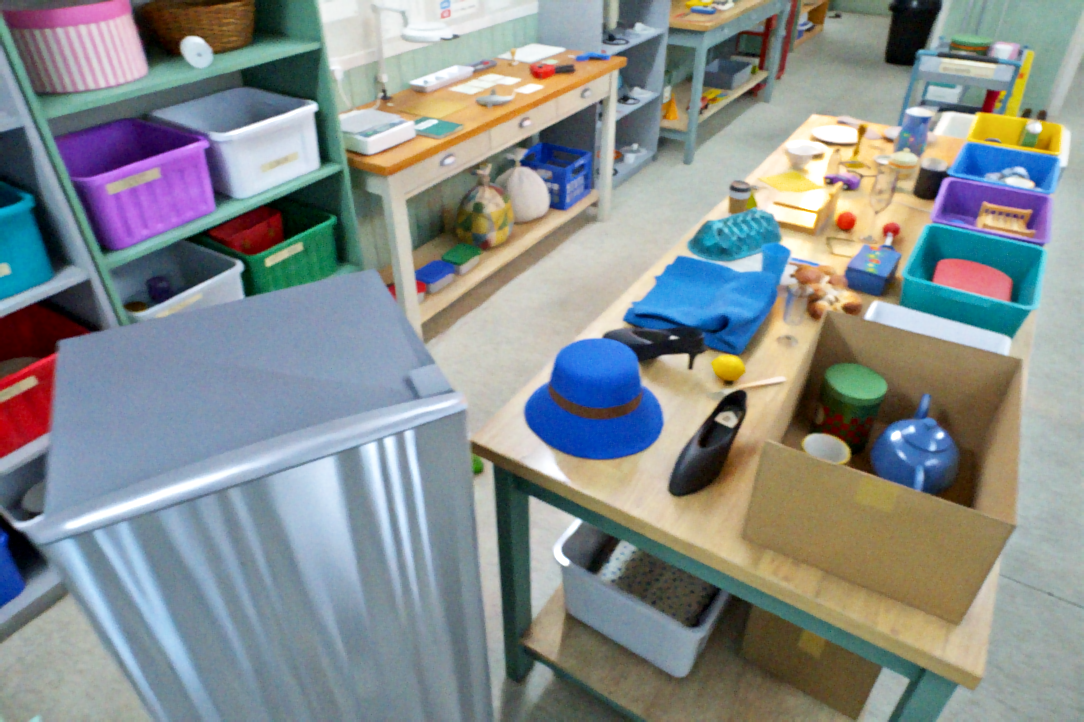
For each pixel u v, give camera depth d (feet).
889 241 6.591
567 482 4.209
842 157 8.523
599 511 4.150
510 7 12.075
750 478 4.228
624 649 5.674
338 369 3.492
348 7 9.253
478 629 4.127
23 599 6.545
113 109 7.186
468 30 11.331
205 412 3.232
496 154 13.050
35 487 7.370
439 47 10.907
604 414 4.348
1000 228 6.335
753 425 4.612
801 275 5.827
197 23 6.608
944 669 3.314
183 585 2.911
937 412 4.377
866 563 3.511
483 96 9.801
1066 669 6.208
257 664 3.344
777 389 4.915
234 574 2.985
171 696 3.254
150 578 2.829
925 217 7.151
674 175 15.476
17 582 6.518
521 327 10.641
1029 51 17.381
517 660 5.914
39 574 6.769
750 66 18.570
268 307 3.964
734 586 4.096
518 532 5.063
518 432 4.568
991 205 6.838
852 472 3.281
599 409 4.327
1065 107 19.285
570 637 5.762
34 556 6.941
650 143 15.957
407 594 3.591
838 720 5.207
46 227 6.055
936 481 3.853
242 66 6.653
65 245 6.023
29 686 6.128
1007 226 6.716
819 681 5.210
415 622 3.744
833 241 6.731
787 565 3.718
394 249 8.795
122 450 3.031
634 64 15.243
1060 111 19.002
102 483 2.875
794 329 5.519
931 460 3.840
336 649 3.533
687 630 4.974
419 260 11.271
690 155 15.844
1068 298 11.239
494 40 11.971
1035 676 6.158
